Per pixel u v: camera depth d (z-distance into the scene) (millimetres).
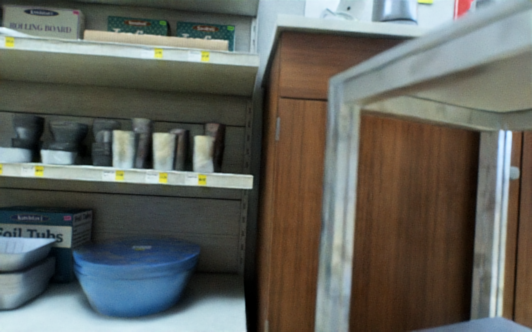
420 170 690
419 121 595
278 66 709
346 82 488
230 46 1028
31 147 962
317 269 678
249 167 1113
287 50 676
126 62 819
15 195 1081
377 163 685
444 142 693
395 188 687
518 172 673
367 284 684
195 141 820
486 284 649
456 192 694
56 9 1036
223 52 779
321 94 679
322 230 525
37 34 1032
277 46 756
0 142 1078
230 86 992
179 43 805
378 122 685
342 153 497
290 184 676
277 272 674
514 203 701
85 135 1002
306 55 678
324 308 518
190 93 1111
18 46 756
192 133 1111
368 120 684
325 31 676
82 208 1061
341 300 504
